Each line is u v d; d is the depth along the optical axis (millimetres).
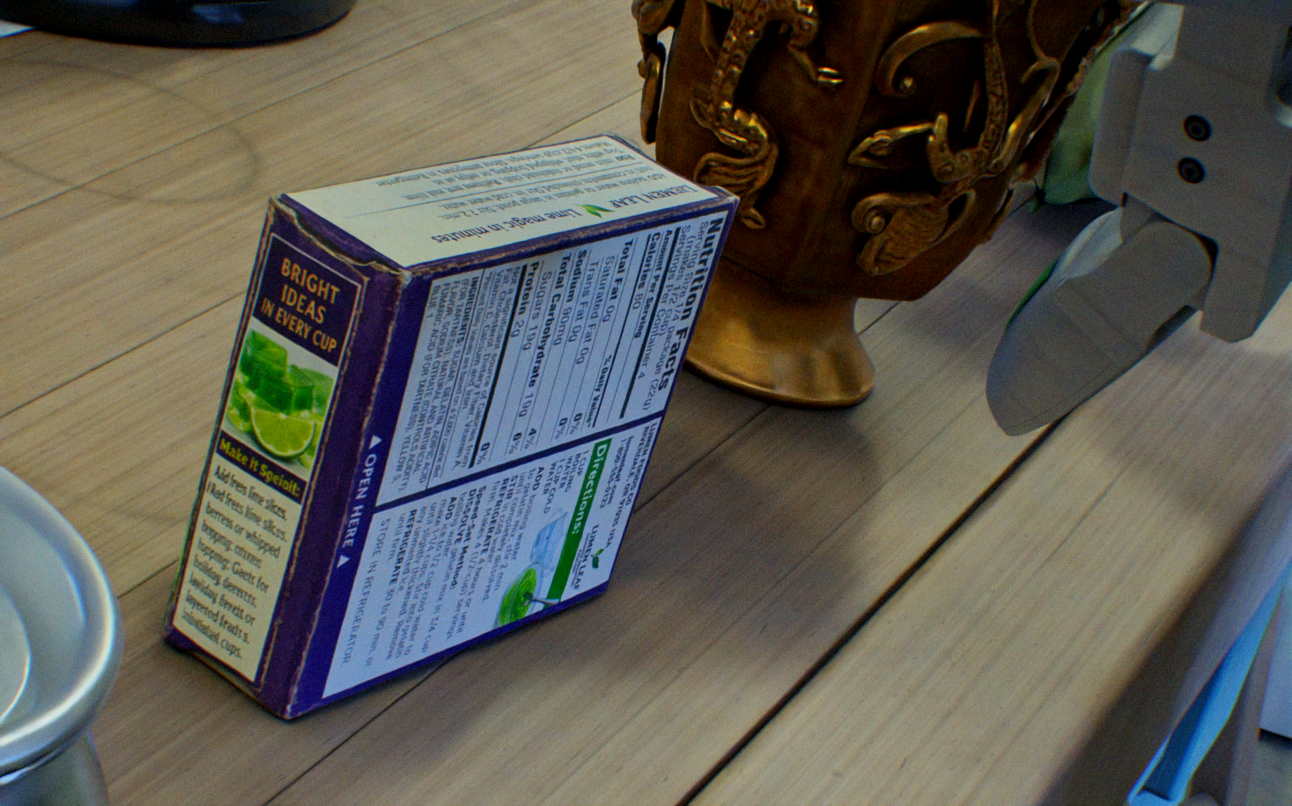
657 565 584
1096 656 604
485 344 497
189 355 603
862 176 629
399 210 492
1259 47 411
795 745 542
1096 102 811
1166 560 651
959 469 660
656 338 539
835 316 667
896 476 648
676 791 518
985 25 617
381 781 495
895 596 603
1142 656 614
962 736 562
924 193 632
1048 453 680
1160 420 715
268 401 489
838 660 574
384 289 475
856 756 545
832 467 643
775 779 531
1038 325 460
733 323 663
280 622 496
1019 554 633
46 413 566
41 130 673
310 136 713
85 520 538
